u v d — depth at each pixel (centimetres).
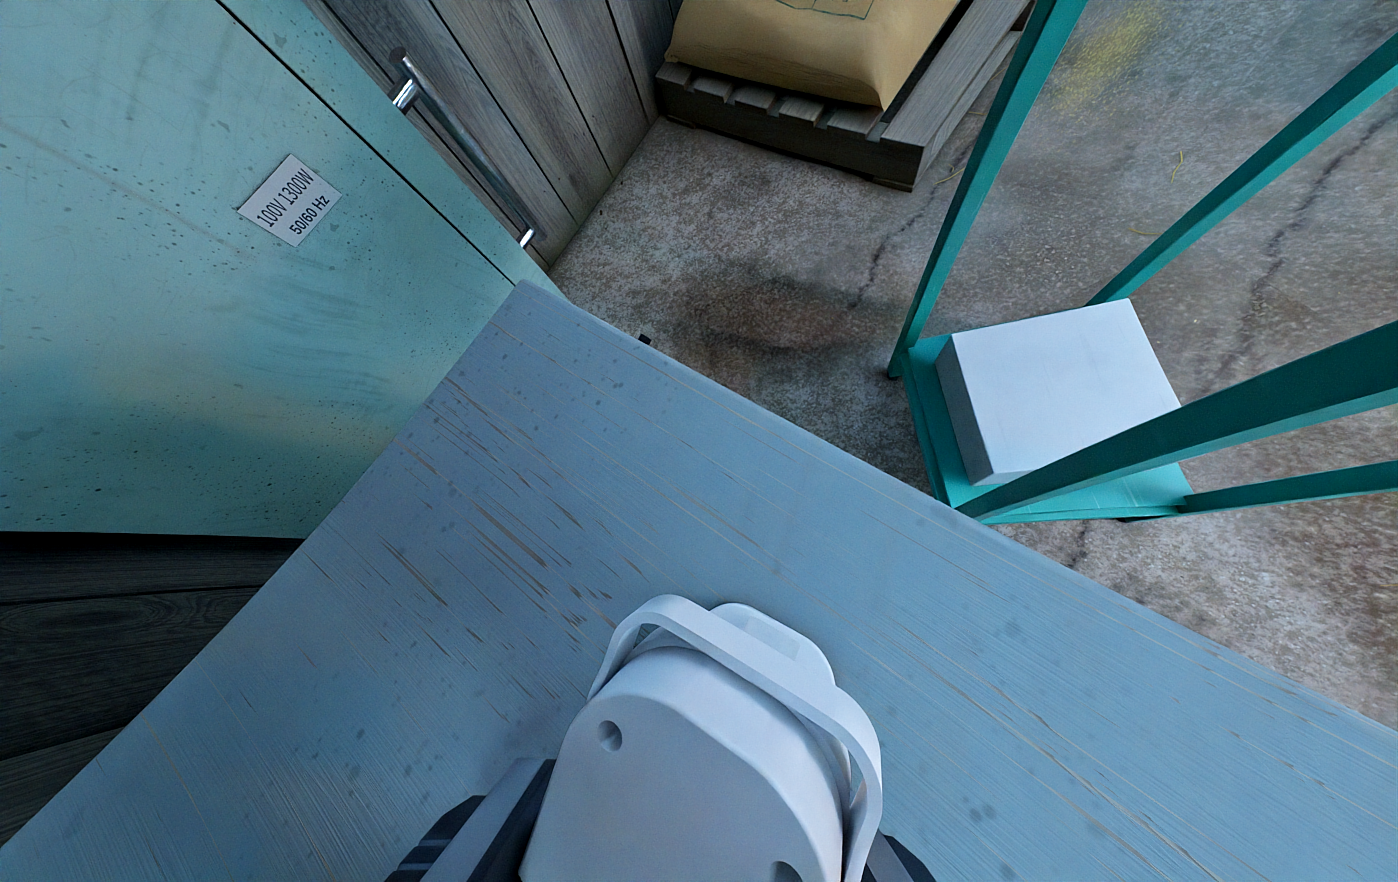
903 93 119.0
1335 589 75.4
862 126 105.3
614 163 135.2
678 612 6.9
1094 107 105.2
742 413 13.8
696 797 5.6
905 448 94.0
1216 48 102.4
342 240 49.8
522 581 14.1
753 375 107.5
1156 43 105.8
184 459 50.0
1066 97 107.4
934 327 99.8
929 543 11.5
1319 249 88.2
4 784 35.0
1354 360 22.2
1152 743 9.8
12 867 15.4
